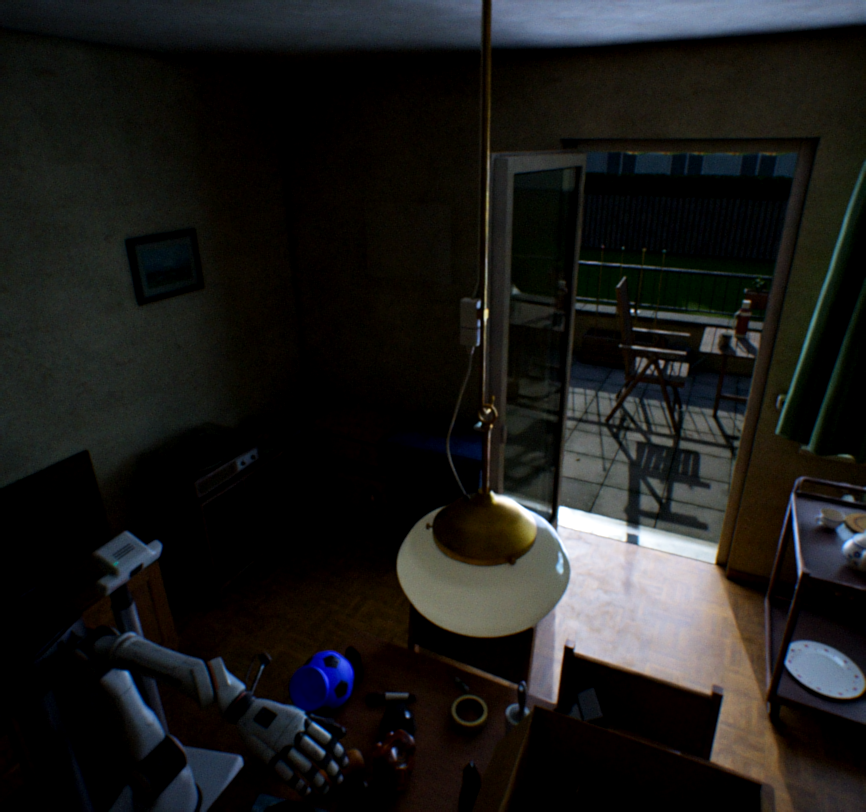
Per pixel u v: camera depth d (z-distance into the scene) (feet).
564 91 9.085
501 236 7.248
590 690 5.242
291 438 11.199
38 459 8.251
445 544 3.156
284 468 12.129
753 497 10.040
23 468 8.086
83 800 5.124
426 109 10.089
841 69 7.628
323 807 4.619
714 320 20.068
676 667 8.921
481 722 5.195
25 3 5.852
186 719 8.143
